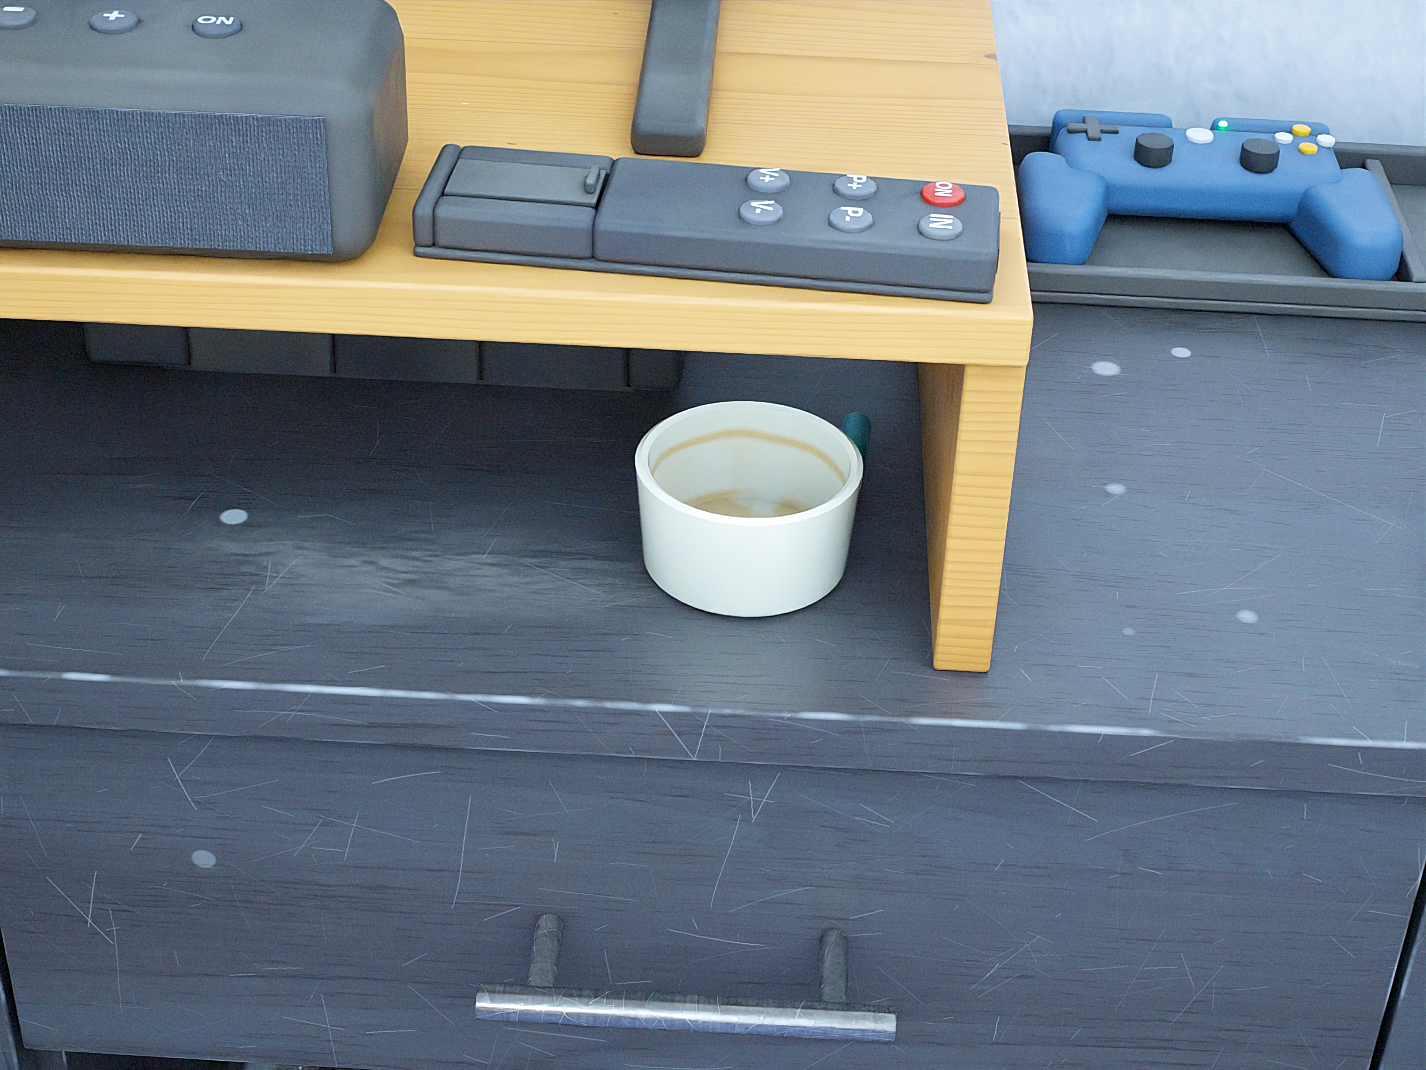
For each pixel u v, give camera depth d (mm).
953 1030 835
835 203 706
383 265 702
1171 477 867
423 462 859
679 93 778
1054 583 811
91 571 799
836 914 806
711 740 757
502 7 863
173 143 672
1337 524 845
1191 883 792
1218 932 804
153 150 674
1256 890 792
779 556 772
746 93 809
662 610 791
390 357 898
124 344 900
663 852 794
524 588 799
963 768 759
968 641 761
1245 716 755
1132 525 841
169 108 668
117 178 679
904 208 705
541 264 702
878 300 694
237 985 838
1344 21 1051
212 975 835
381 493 842
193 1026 850
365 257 705
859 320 693
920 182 719
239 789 786
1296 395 917
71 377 900
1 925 827
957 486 728
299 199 681
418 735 760
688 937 815
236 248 690
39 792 791
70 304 701
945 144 781
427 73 814
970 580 748
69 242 694
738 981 826
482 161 722
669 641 777
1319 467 876
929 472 830
